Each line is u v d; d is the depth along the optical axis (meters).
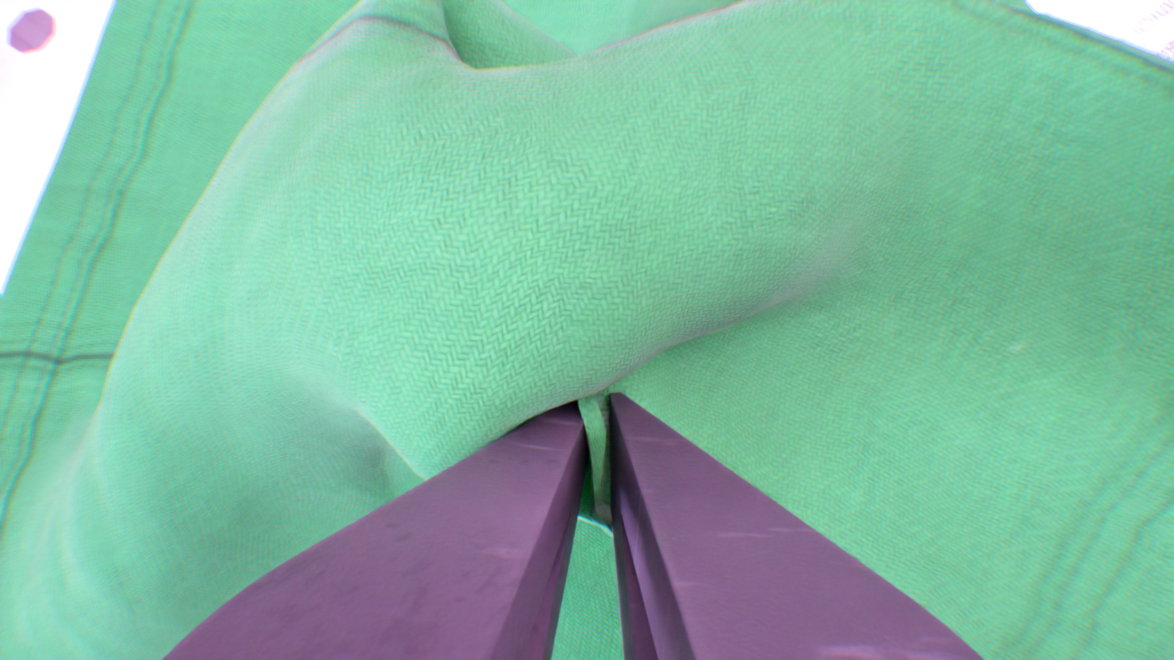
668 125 0.089
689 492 0.081
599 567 0.158
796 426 0.119
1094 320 0.111
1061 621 0.119
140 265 0.192
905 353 0.119
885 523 0.120
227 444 0.124
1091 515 0.117
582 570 0.157
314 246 0.091
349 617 0.058
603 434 0.102
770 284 0.100
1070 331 0.113
